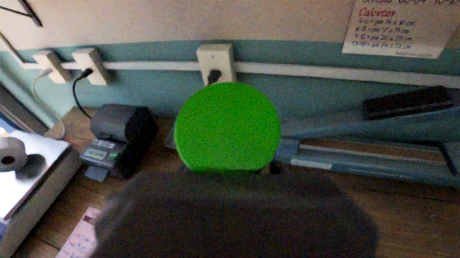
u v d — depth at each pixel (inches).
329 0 12.36
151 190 3.07
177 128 4.81
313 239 2.14
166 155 22.12
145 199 2.90
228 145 4.56
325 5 12.65
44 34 21.65
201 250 2.02
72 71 25.47
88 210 18.35
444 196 14.98
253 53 16.88
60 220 17.93
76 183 20.81
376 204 15.52
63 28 20.21
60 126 28.36
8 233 15.12
